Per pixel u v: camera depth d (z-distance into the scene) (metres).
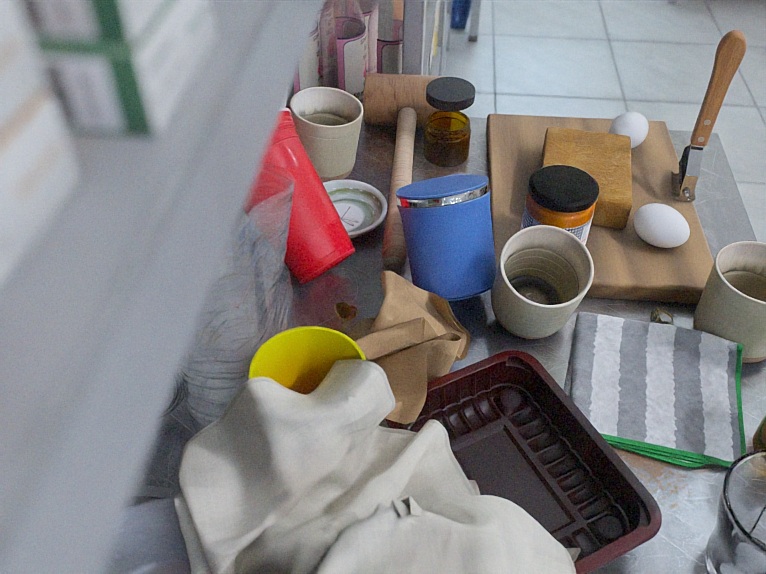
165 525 0.519
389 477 0.519
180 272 0.147
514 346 0.693
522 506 0.577
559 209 0.685
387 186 0.865
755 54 2.855
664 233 0.732
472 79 2.716
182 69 0.161
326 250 0.700
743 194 2.240
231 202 0.178
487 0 3.186
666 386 0.649
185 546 0.527
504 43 2.913
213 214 0.165
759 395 0.654
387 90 0.908
